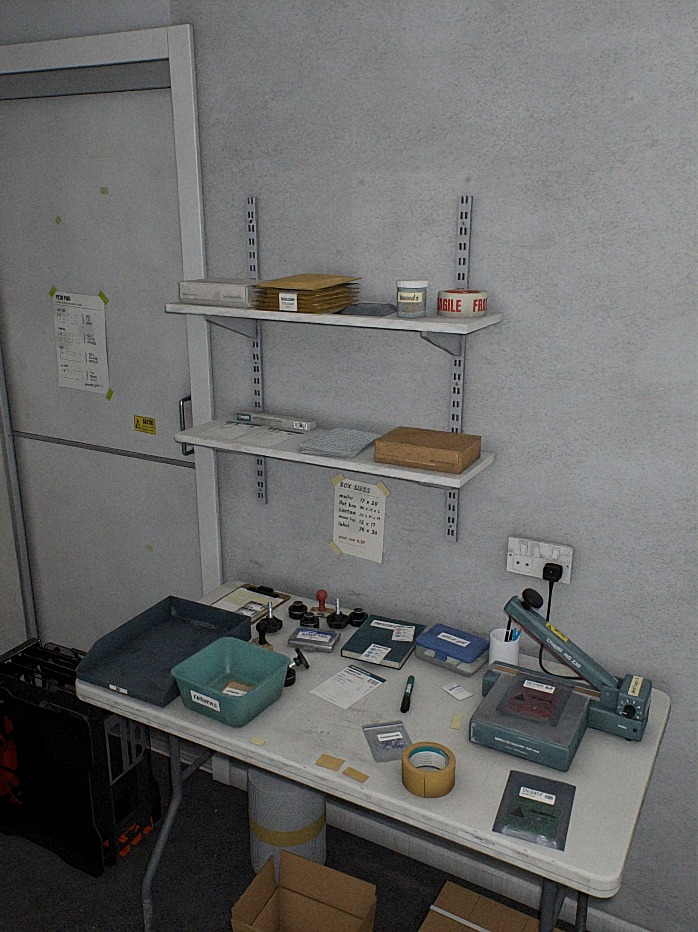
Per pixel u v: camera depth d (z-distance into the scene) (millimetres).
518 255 1750
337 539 2180
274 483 2233
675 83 1531
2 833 2438
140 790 2324
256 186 2014
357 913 1983
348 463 1822
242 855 2346
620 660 1884
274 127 1948
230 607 2183
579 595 1890
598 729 1667
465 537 1993
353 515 2132
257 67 1928
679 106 1537
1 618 3047
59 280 2501
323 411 2094
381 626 2046
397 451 1783
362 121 1839
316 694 1799
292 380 2115
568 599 1906
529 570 1916
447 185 1784
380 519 2096
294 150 1939
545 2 1600
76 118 2303
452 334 1799
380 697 1788
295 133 1926
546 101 1644
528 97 1658
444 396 1920
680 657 1815
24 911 2173
